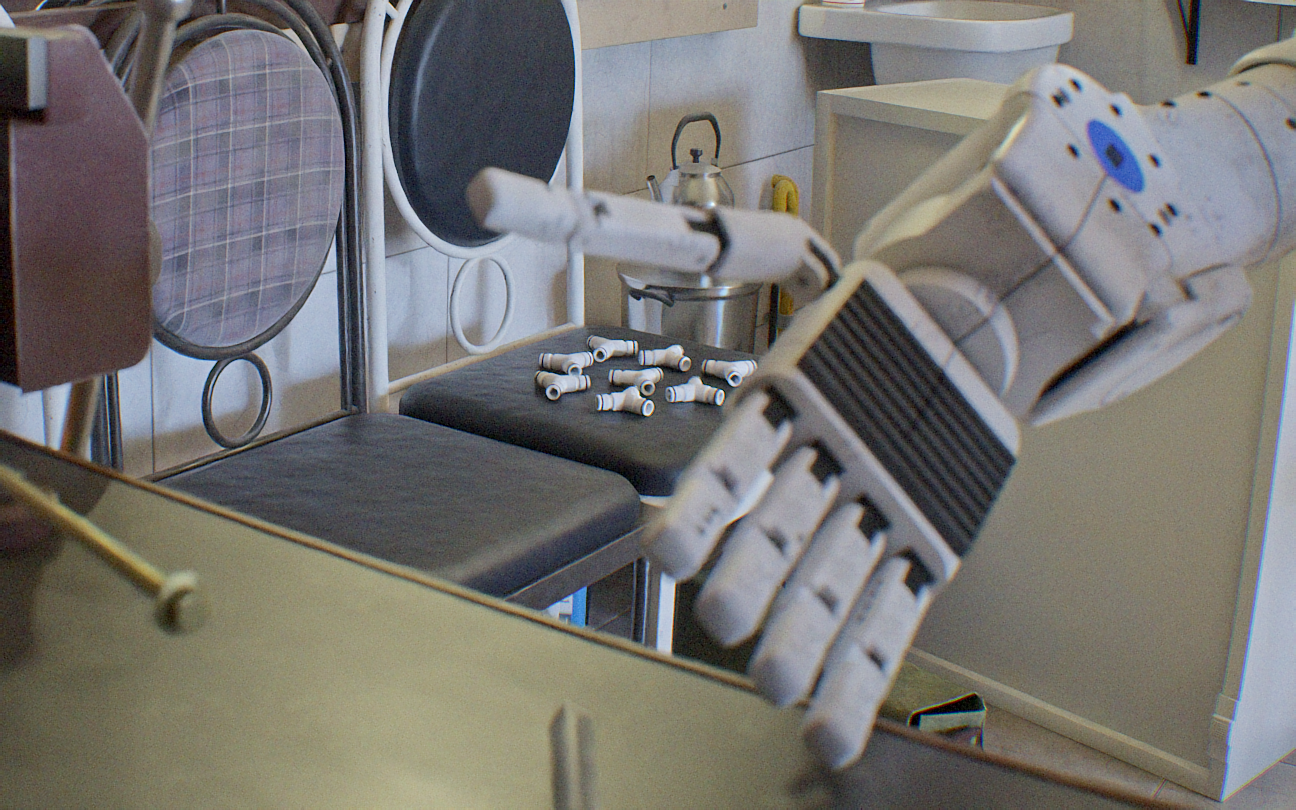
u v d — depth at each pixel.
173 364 2.006
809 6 3.061
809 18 3.058
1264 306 1.976
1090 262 0.539
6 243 0.644
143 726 0.459
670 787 0.431
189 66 1.738
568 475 1.779
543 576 1.649
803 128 3.171
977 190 0.544
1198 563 2.074
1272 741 2.106
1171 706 2.116
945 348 0.542
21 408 1.837
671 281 2.452
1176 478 2.093
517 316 2.530
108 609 0.531
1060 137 0.573
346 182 1.984
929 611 2.433
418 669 0.496
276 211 1.850
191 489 1.723
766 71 3.033
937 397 0.521
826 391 0.491
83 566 0.563
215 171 1.770
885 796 0.424
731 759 0.445
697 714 0.470
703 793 0.428
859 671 0.436
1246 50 3.040
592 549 1.714
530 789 0.430
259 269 1.846
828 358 0.498
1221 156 0.668
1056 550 2.249
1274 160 0.671
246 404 2.110
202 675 0.490
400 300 2.316
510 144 2.168
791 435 0.497
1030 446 2.273
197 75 1.738
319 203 1.903
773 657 0.417
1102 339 0.612
